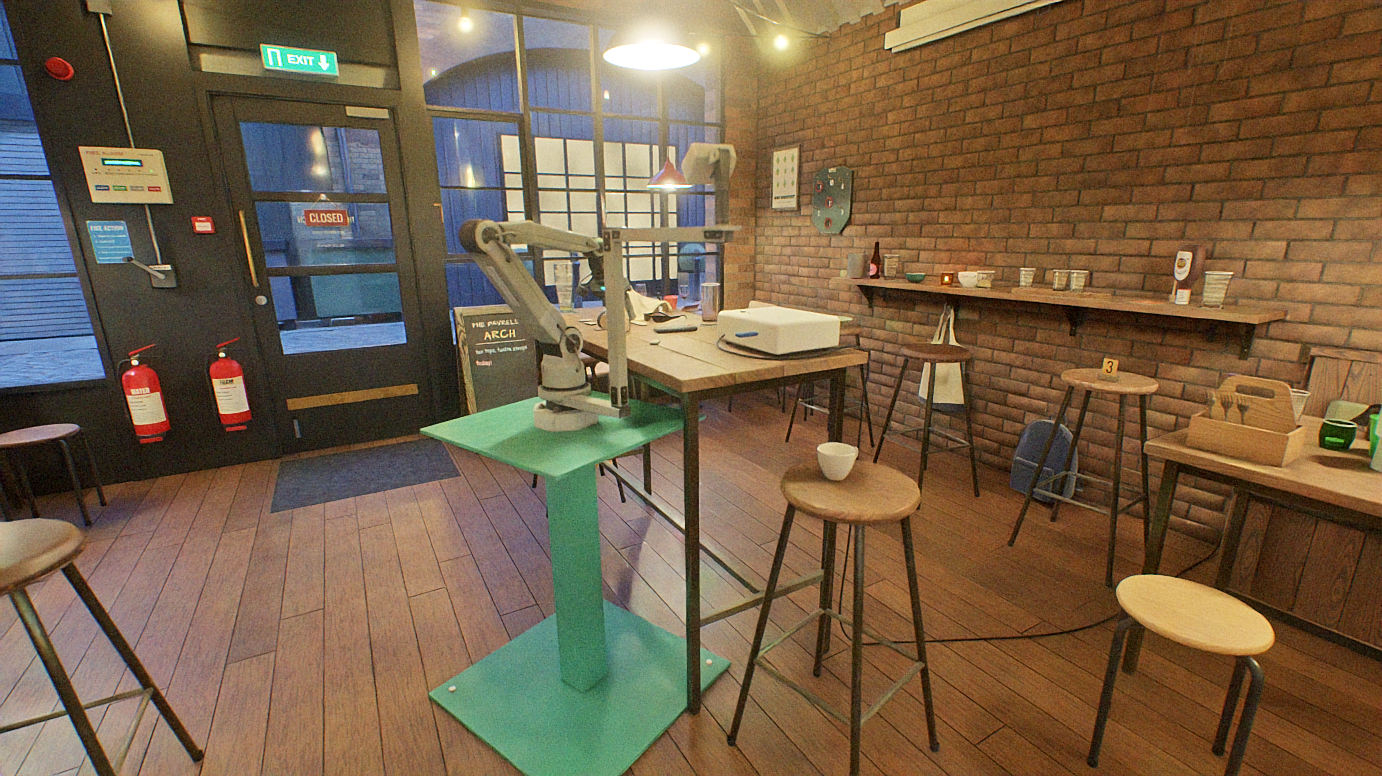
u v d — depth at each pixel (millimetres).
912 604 1486
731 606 1711
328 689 1833
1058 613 2159
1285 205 2261
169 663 1950
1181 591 1513
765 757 1583
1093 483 3002
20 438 2735
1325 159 2155
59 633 2102
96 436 3270
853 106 3979
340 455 3738
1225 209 2413
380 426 3990
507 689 1808
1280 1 2196
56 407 3163
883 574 2411
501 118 3941
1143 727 1666
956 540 2667
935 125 3476
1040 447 2971
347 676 1886
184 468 3491
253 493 3217
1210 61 2388
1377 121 2037
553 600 2262
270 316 3553
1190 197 2509
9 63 2818
